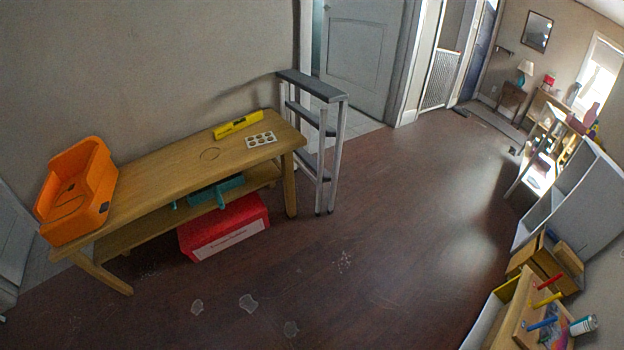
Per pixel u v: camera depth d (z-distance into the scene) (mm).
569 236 495
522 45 1796
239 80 764
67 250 324
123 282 603
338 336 643
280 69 842
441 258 871
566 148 1512
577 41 939
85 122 426
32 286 394
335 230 990
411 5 1041
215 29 572
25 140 245
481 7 1392
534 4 1247
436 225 1014
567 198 493
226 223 819
